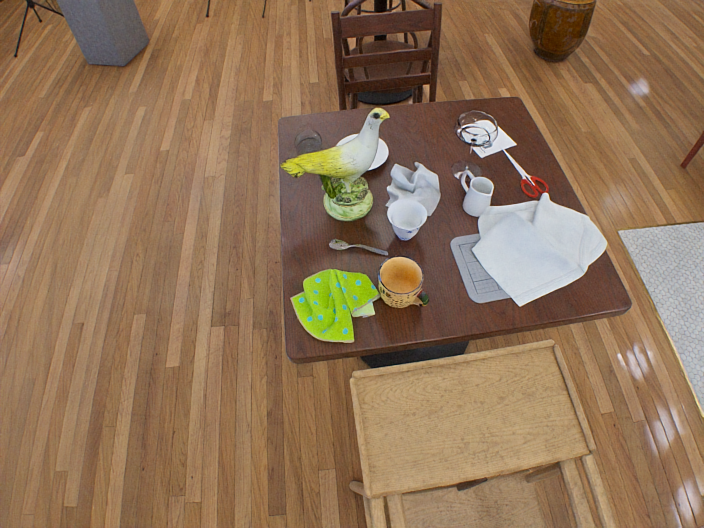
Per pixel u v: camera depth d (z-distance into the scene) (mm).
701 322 1641
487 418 740
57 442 1436
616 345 1605
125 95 2630
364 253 971
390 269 896
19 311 1750
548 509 1294
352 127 1217
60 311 1748
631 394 1493
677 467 1333
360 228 1011
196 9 3289
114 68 2833
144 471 1388
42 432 1454
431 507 842
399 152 1154
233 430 1470
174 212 2045
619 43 2894
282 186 1094
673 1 3394
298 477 1380
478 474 688
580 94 2518
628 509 1272
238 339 1667
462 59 2735
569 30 2453
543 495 1319
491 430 728
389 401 763
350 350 843
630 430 1419
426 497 853
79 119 2514
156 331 1691
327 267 953
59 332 1691
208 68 2755
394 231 964
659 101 2495
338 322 847
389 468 699
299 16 3126
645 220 1953
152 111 2513
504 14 3109
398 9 3155
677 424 1417
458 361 792
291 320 882
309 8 3199
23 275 1859
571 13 2366
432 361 790
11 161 2327
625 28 3035
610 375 1539
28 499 1316
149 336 1679
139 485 1361
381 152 1130
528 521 816
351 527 1290
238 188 2120
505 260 946
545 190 1068
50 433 1453
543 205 997
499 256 950
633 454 1372
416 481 686
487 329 860
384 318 880
